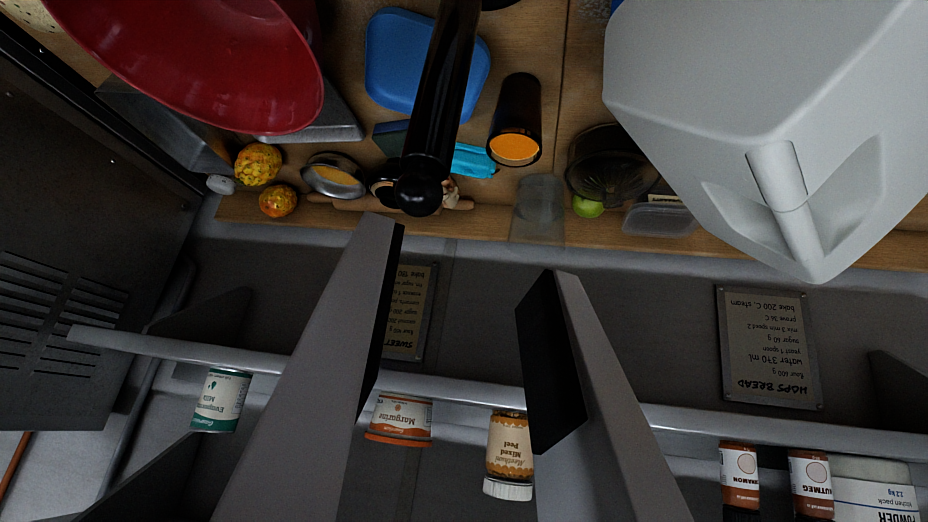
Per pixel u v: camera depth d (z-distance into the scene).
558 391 0.063
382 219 0.070
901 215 0.366
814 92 0.217
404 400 0.639
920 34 0.218
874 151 0.280
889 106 0.247
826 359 0.764
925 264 0.759
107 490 0.829
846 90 0.220
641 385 0.792
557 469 0.060
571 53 0.530
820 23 0.223
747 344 0.786
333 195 0.902
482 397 0.564
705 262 0.871
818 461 0.530
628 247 0.856
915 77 0.241
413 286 0.930
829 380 0.749
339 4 0.509
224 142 0.776
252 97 0.555
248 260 1.027
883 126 0.258
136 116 0.705
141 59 0.487
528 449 0.590
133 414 0.882
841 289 0.810
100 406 0.846
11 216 0.672
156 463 0.754
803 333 0.780
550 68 0.558
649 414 0.527
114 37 0.458
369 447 0.813
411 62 0.580
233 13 0.531
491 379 0.835
